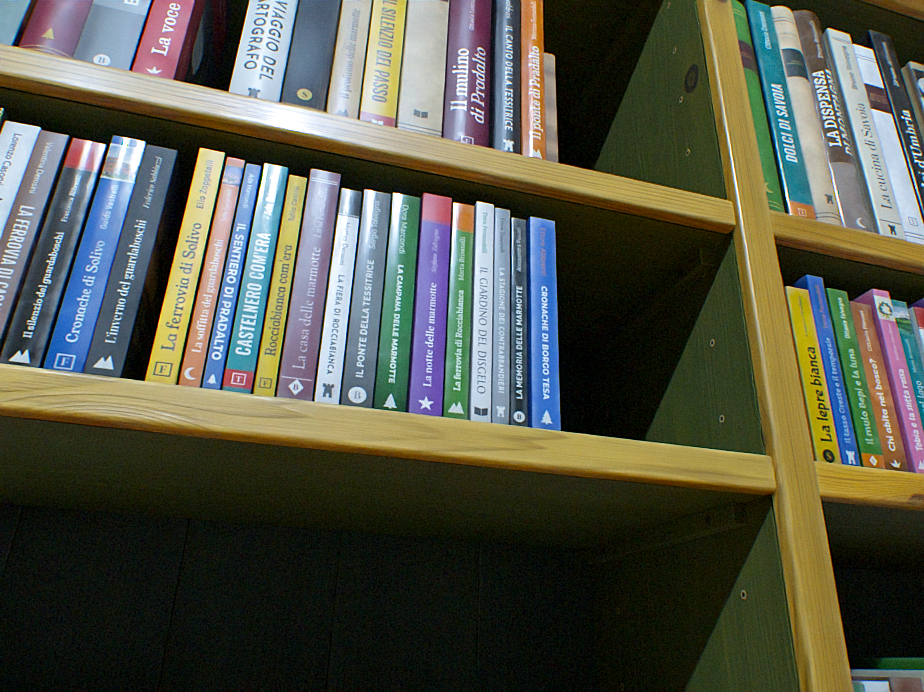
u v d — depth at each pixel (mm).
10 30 462
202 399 387
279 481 483
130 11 492
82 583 584
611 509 535
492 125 556
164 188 446
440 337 461
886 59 735
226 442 399
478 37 585
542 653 666
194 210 447
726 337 551
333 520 611
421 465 432
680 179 655
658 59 733
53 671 554
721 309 563
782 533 460
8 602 564
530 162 522
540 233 516
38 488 531
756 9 711
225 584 614
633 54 796
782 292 536
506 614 671
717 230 561
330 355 433
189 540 620
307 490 506
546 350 478
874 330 579
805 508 464
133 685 566
